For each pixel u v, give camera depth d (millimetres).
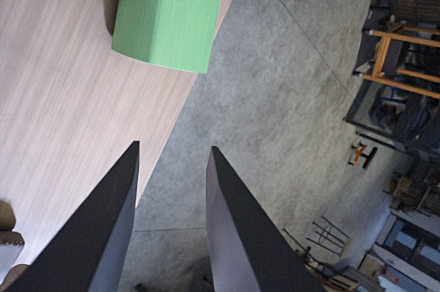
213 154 77
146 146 280
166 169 1542
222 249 67
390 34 2411
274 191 2585
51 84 201
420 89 2421
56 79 202
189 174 1688
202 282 2307
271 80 1896
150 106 266
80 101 220
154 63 184
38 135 208
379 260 8753
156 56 183
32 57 188
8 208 213
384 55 2551
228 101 1679
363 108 3408
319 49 2171
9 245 204
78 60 208
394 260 8829
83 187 250
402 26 2626
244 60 1638
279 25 1734
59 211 243
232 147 1882
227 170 72
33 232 234
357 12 2366
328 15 2074
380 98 3724
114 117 245
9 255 207
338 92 2723
